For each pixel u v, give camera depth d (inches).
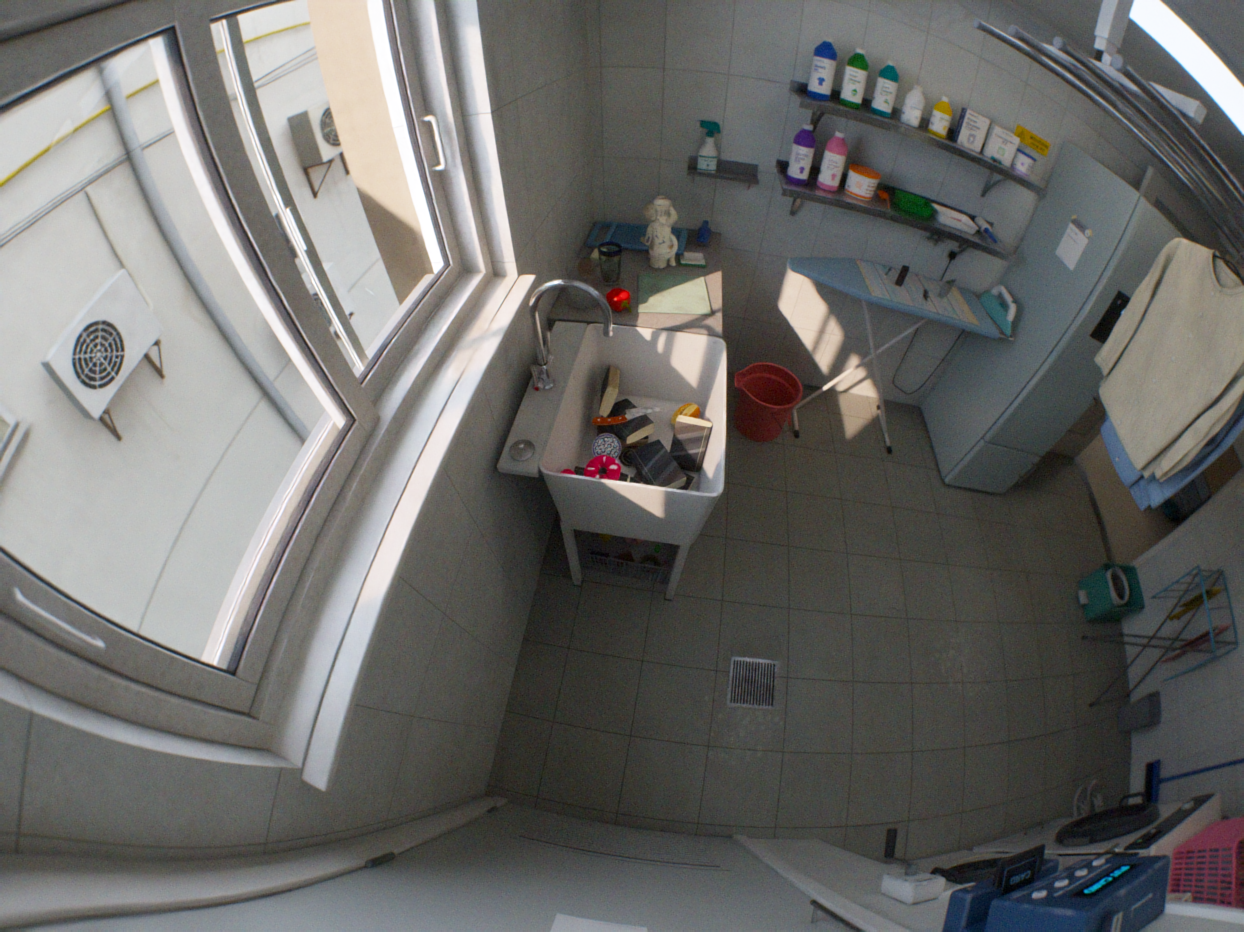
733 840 47.66
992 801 46.26
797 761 55.49
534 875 26.25
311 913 10.80
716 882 29.53
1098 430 75.27
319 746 19.67
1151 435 21.49
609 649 66.29
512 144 34.98
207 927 5.46
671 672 64.10
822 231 66.88
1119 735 44.47
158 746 9.88
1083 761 44.66
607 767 56.32
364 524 27.68
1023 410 58.81
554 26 34.92
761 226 69.09
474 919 16.51
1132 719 41.88
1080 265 39.09
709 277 62.51
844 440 88.77
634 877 29.57
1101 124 26.25
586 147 59.49
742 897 25.53
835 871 31.44
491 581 50.17
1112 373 26.90
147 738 9.76
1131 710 43.27
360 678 22.52
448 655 39.65
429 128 29.19
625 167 64.54
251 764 14.97
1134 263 29.02
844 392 96.88
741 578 72.42
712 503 42.78
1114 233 29.67
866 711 58.73
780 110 51.23
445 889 19.51
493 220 38.54
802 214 65.25
